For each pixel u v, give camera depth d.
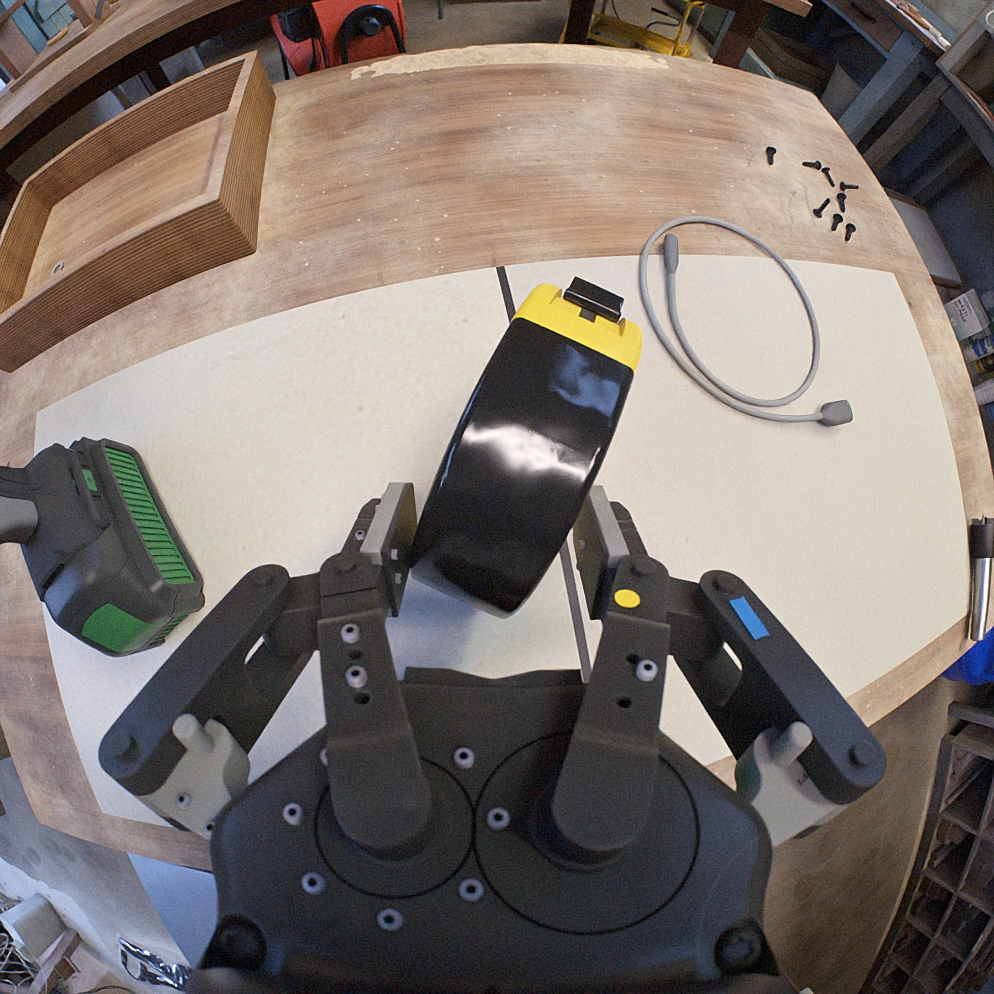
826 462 0.219
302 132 0.233
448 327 0.217
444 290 0.219
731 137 0.251
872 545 0.215
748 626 0.078
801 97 0.273
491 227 0.227
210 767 0.056
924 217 0.967
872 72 0.868
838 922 0.882
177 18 0.156
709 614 0.086
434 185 0.230
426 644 0.199
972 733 0.866
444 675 0.072
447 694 0.068
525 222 0.229
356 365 0.212
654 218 0.234
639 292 0.224
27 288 0.203
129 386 0.206
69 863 0.773
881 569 0.214
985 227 0.775
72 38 0.135
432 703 0.066
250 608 0.081
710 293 0.227
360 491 0.206
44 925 0.558
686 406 0.218
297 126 0.234
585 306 0.127
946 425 0.230
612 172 0.237
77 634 0.132
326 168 0.229
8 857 0.702
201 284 0.217
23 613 0.186
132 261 0.180
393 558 0.106
